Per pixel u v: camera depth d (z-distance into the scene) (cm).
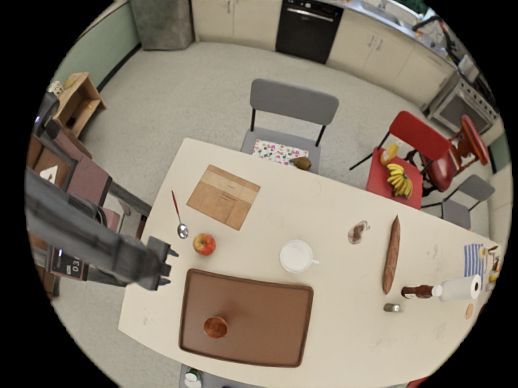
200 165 85.0
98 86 183.4
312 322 67.5
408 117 102.7
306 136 184.1
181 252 72.5
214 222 77.6
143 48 214.1
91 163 59.1
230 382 76.9
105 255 28.6
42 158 108.9
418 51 151.2
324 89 209.1
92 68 158.1
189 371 69.5
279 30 191.1
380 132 196.2
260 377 57.9
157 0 142.4
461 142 129.0
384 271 74.7
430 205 140.0
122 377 93.4
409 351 62.1
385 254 78.3
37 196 17.8
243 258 74.1
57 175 106.3
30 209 16.0
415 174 128.9
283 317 67.3
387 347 63.5
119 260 31.6
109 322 112.8
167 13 162.2
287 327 66.0
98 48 149.4
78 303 111.5
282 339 64.2
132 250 33.3
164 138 172.4
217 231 76.6
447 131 218.0
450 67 143.0
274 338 64.2
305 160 114.2
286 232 78.7
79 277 51.7
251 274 72.3
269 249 76.0
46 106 26.9
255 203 81.5
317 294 71.4
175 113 182.6
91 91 152.2
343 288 72.7
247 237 76.8
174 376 105.2
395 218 82.5
